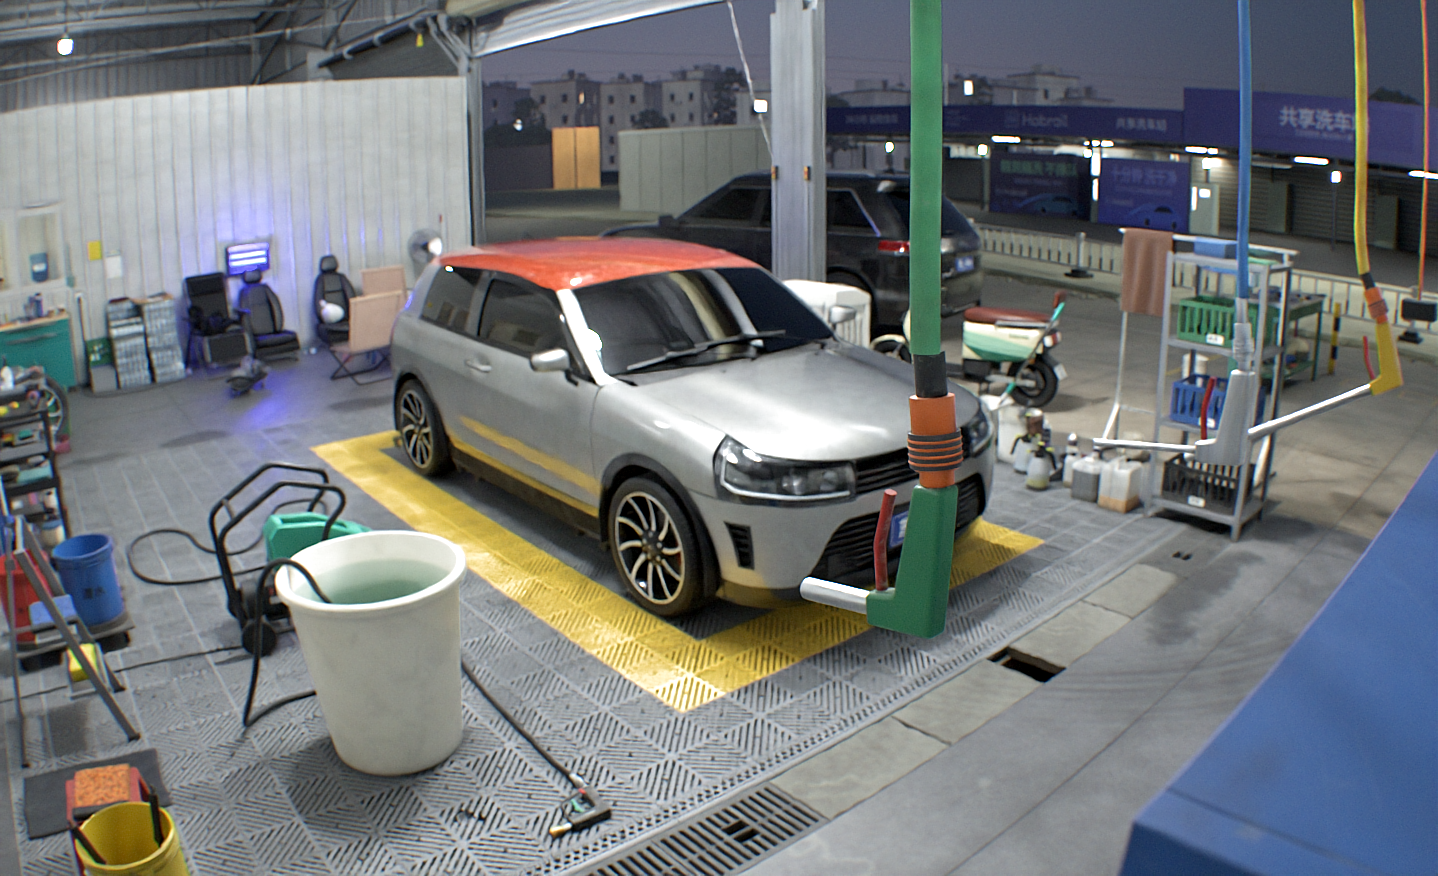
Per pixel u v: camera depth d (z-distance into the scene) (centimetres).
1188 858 16.0
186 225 950.3
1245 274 100.7
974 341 744.0
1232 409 104.6
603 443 429.4
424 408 582.7
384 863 259.3
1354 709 19.5
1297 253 520.7
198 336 986.2
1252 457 622.4
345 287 1059.3
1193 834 16.2
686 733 334.6
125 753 297.8
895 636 401.5
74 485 586.1
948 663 378.1
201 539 500.3
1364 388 145.1
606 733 339.1
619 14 902.5
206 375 926.2
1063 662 372.3
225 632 402.1
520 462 500.9
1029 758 310.1
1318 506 524.8
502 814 289.5
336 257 1076.9
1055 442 665.7
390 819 280.5
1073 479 552.9
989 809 284.8
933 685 361.8
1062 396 792.9
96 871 192.9
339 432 711.1
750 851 274.2
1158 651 374.5
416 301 597.4
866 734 331.0
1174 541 486.5
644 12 869.7
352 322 839.7
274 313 997.8
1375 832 15.1
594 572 468.8
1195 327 481.6
